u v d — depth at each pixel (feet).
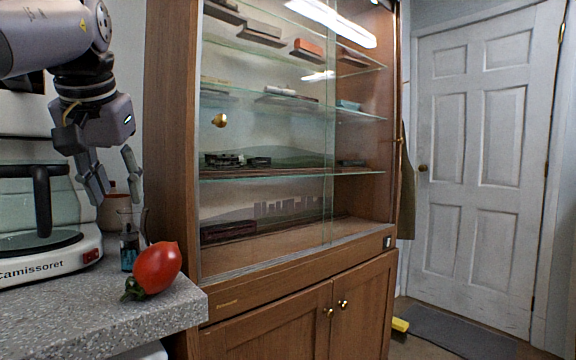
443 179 6.136
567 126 4.451
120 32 2.460
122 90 2.529
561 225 4.555
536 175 4.784
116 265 1.387
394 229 3.848
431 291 6.358
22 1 0.527
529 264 4.904
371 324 3.595
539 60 4.678
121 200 1.986
